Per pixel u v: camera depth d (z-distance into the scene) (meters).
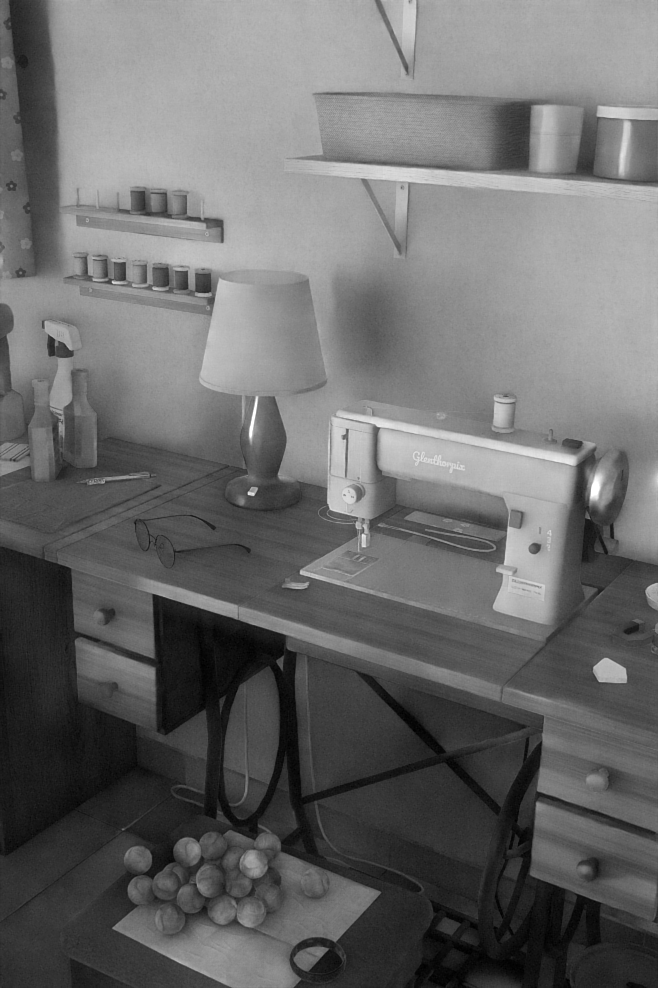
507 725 2.073
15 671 2.223
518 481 1.538
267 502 1.922
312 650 1.712
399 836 2.269
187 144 2.095
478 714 2.100
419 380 1.978
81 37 2.154
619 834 1.394
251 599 1.617
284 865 1.595
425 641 1.511
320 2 1.884
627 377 1.786
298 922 1.491
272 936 1.467
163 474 2.083
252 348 1.812
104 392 2.366
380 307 1.979
